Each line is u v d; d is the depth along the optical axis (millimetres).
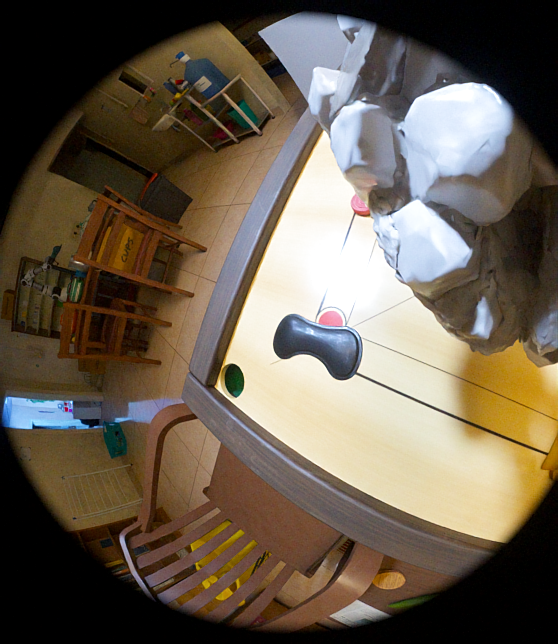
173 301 1618
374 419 163
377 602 209
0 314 1085
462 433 121
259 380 230
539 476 63
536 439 79
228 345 262
